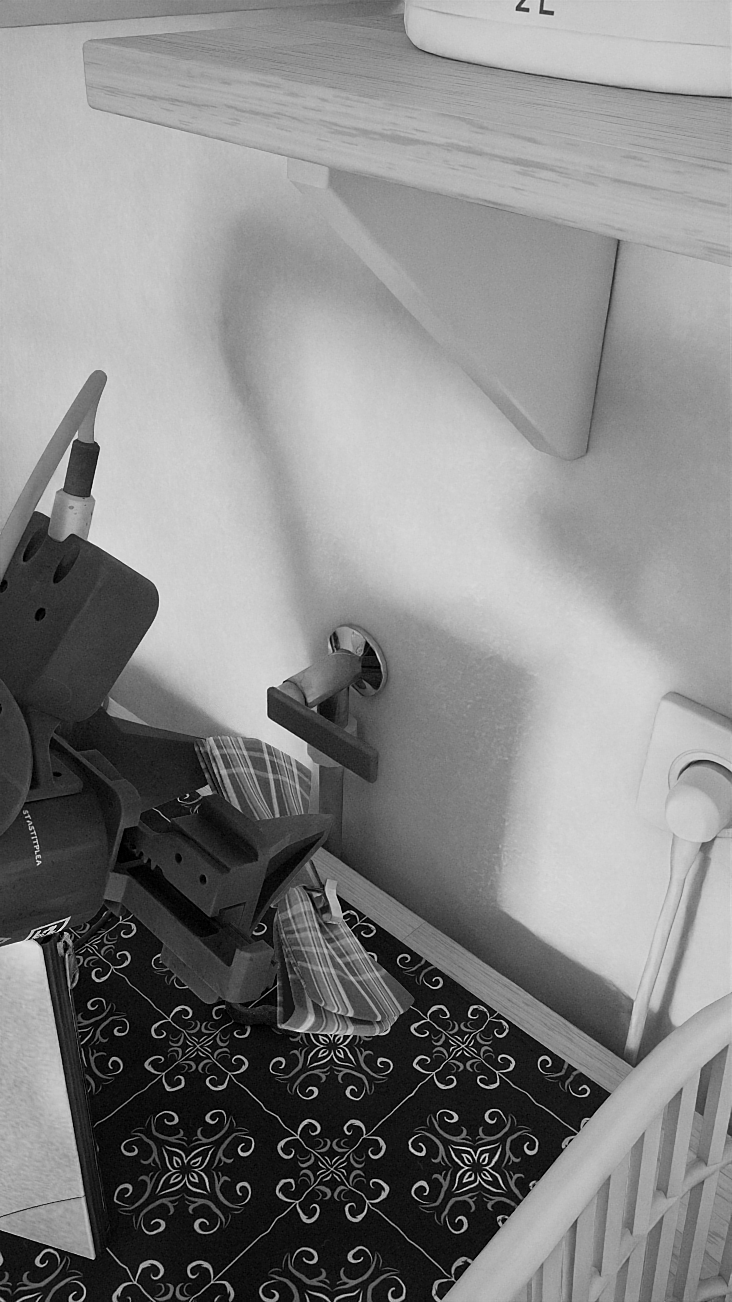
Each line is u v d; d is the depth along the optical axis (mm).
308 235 666
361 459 708
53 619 316
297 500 766
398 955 741
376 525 722
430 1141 634
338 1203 603
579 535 615
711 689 595
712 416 534
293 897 416
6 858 329
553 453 574
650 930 694
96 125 759
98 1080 659
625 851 682
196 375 789
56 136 793
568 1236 378
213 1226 591
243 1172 616
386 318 649
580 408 566
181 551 886
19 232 870
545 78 359
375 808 841
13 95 808
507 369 507
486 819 759
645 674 621
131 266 791
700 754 601
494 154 302
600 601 622
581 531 613
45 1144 524
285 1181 612
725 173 263
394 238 421
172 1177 612
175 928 342
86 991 709
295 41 411
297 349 709
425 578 710
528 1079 669
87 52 397
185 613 917
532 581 650
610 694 643
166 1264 574
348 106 329
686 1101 407
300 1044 683
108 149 760
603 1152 359
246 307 727
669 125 300
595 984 748
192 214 728
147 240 769
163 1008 701
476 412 631
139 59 381
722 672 586
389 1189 611
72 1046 490
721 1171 626
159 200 744
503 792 737
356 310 663
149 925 350
